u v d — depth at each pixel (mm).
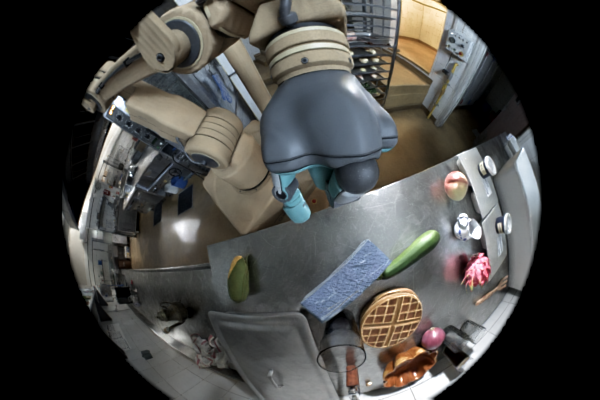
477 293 139
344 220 339
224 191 452
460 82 508
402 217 304
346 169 65
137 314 532
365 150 57
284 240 359
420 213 292
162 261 1798
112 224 1554
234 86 1221
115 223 1550
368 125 55
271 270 344
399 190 323
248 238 383
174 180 1945
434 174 303
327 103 55
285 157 72
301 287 316
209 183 479
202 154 232
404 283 256
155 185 1525
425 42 1047
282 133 70
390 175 1325
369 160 62
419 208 296
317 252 333
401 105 1404
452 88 679
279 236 365
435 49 969
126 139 3066
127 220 2007
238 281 302
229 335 247
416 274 253
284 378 175
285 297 316
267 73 2232
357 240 318
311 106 59
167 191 1880
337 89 52
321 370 173
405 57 1030
